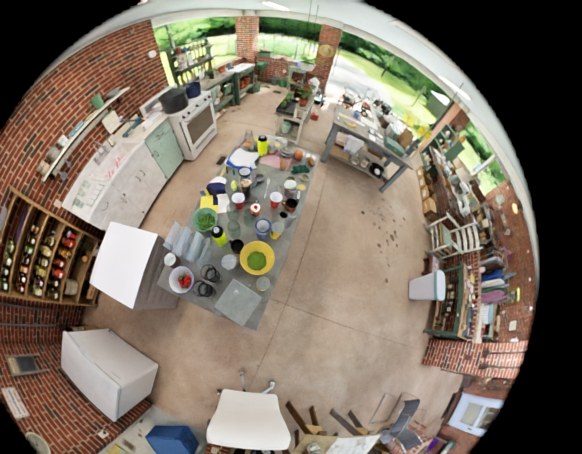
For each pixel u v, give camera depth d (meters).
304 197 1.201
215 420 0.812
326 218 2.149
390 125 1.450
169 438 1.249
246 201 1.170
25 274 0.676
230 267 0.978
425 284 1.604
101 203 1.272
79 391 0.922
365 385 1.686
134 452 1.313
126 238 1.199
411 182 2.396
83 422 0.596
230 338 1.845
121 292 1.109
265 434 0.711
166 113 1.449
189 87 1.468
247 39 1.642
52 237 1.004
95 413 0.829
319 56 1.726
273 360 1.794
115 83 0.775
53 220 1.035
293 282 1.982
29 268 0.690
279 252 1.113
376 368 1.733
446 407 1.291
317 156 1.299
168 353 1.790
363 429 1.085
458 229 1.538
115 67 0.566
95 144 1.156
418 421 1.372
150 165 1.705
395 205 2.241
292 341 1.840
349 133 1.664
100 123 1.029
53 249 0.996
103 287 1.114
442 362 1.256
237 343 1.834
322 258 2.037
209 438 0.644
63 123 0.556
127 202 1.636
